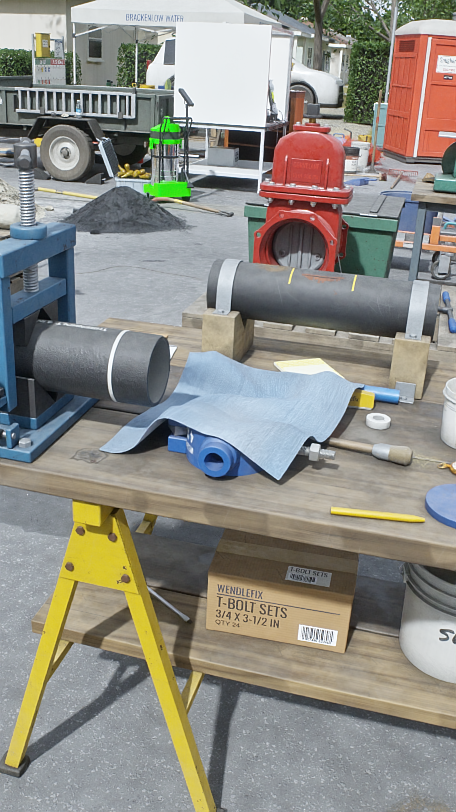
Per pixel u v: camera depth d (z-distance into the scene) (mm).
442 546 1121
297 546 1707
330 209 3484
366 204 4256
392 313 1590
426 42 12335
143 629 1406
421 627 1549
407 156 13051
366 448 1349
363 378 1698
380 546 1147
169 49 18389
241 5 14631
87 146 9128
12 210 4302
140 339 1284
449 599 1478
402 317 1587
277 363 1738
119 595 1760
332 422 1385
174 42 18330
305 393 1438
